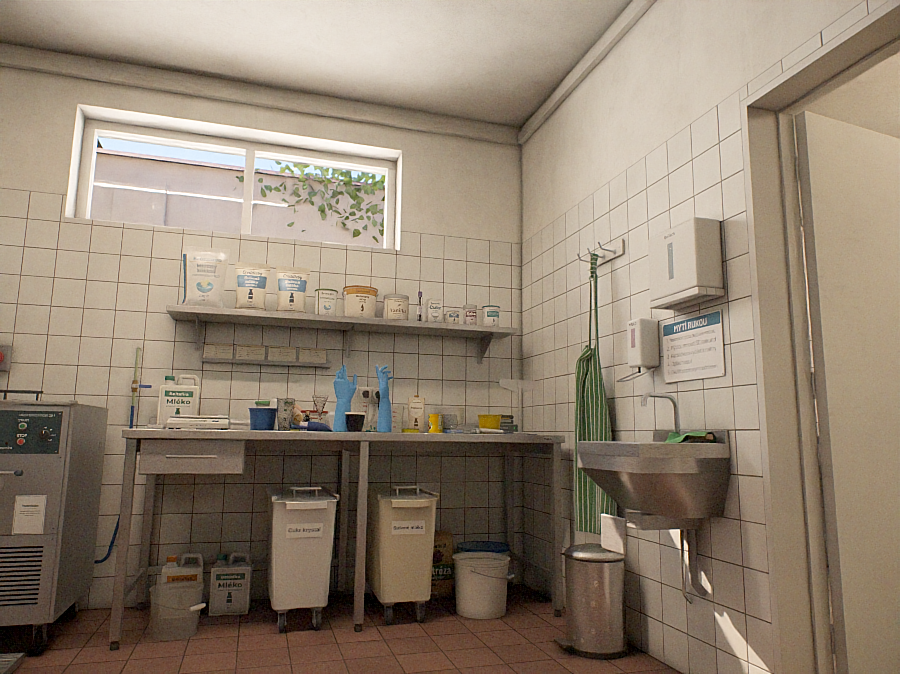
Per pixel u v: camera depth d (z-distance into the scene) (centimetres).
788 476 201.4
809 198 215.7
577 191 335.4
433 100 383.2
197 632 274.3
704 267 222.0
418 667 236.4
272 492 296.2
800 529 199.9
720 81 232.6
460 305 385.5
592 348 293.7
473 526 368.4
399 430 362.1
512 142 408.5
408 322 347.3
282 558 276.6
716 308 227.1
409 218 384.5
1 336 312.7
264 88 369.7
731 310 219.7
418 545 294.5
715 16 237.2
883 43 182.9
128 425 323.6
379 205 685.7
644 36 282.4
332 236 665.7
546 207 371.6
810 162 217.3
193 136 370.1
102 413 301.6
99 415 296.0
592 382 287.0
